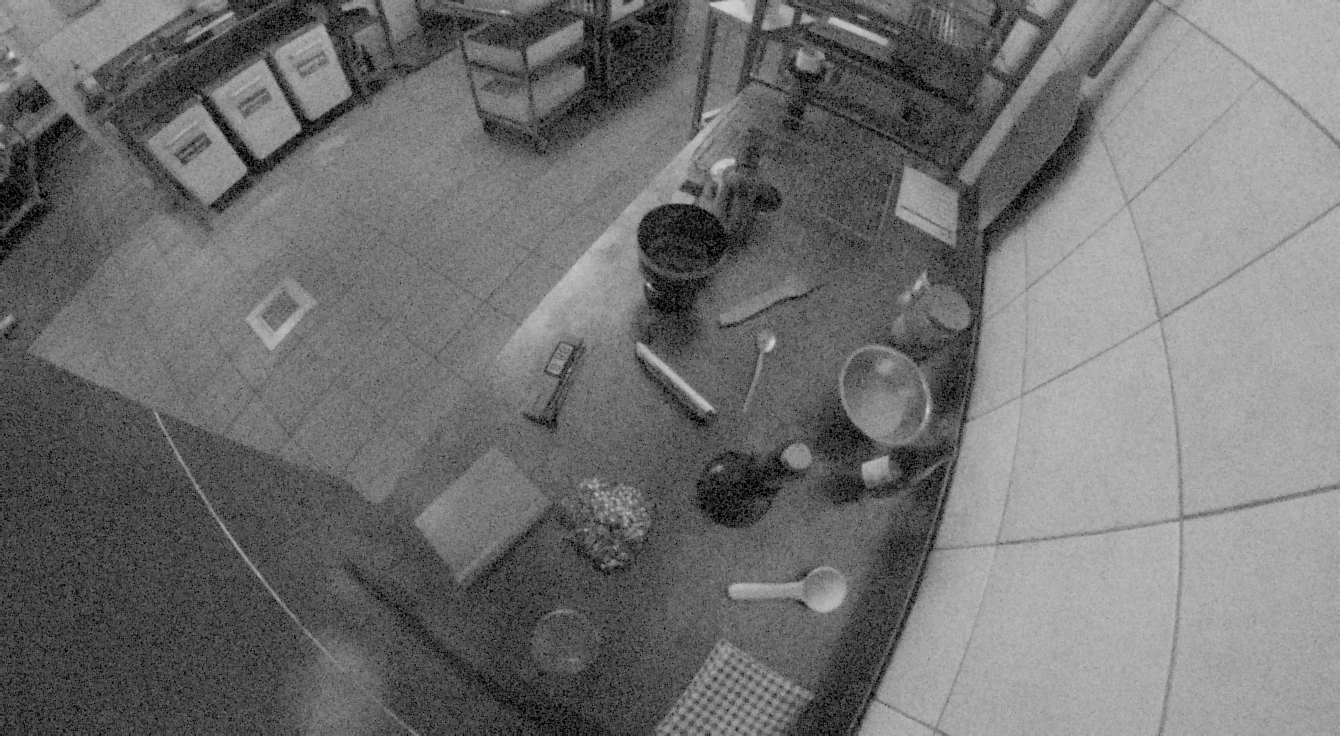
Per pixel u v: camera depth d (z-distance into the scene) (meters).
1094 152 0.434
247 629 0.200
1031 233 0.559
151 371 1.332
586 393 0.573
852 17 1.079
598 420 0.556
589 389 0.576
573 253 1.759
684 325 0.633
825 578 0.460
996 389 0.493
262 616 0.224
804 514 0.507
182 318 1.480
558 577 0.456
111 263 1.611
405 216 1.826
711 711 0.382
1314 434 0.100
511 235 1.791
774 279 0.685
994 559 0.335
